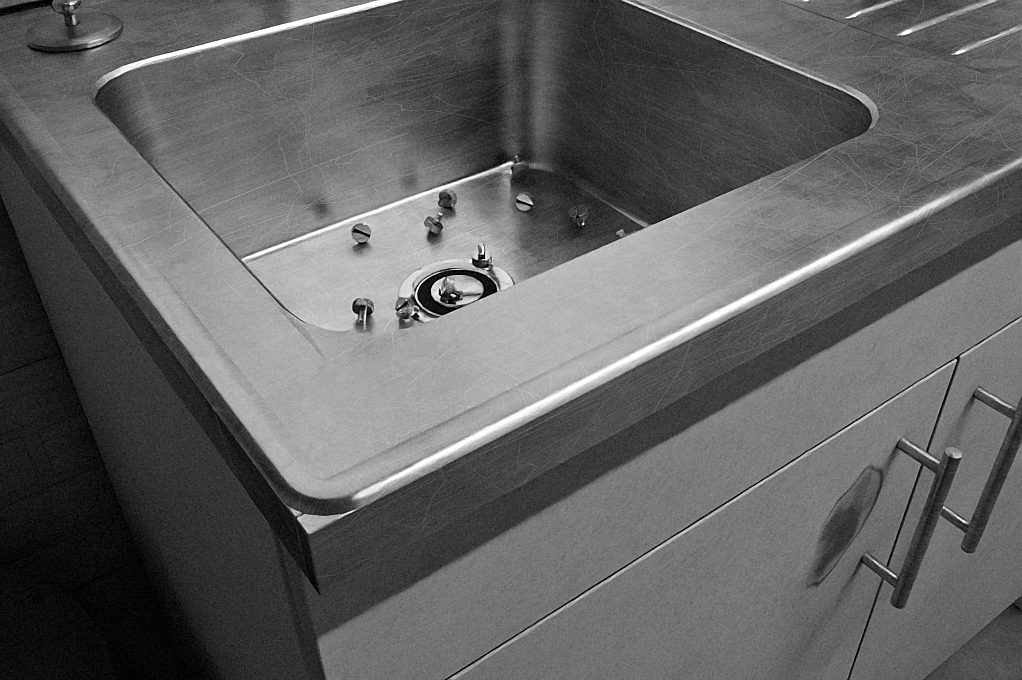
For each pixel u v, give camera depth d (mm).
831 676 910
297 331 435
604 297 451
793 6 740
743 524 623
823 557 740
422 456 371
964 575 1013
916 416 708
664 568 588
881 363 625
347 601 421
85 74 664
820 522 700
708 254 478
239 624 599
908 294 598
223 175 753
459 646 493
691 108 743
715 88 717
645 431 496
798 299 470
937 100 608
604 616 572
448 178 881
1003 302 697
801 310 477
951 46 691
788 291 461
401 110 820
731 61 696
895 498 769
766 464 599
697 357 442
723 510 596
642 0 756
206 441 444
